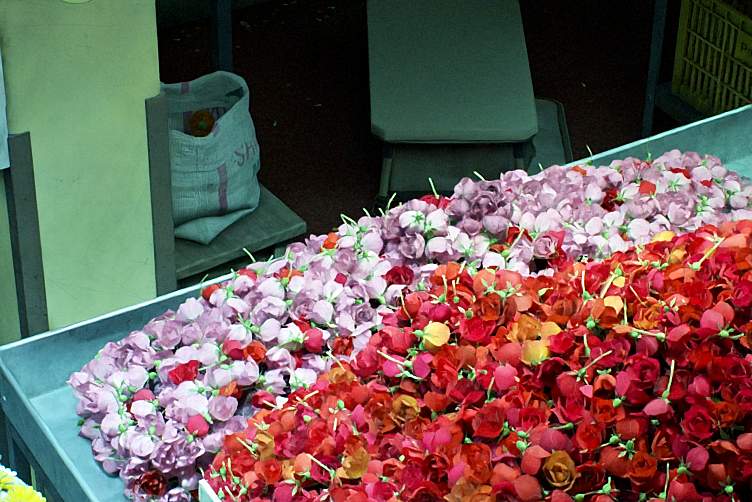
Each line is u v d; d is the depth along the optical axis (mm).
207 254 3564
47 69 2755
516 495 1912
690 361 1947
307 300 2409
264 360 2382
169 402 2360
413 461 2011
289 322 2453
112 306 3022
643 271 2099
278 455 2208
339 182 4616
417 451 2021
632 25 5223
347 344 2415
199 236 3577
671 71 5036
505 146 4442
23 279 2908
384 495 1992
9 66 2723
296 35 5162
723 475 1871
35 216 2863
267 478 2181
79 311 2994
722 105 4538
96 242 2946
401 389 2153
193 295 2586
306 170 4655
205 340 2412
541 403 1999
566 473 1907
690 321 1983
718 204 2708
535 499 1905
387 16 4734
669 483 1906
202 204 3573
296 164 4675
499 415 2015
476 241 2506
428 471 2001
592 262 2285
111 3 2754
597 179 2648
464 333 2127
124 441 2353
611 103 4910
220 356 2421
